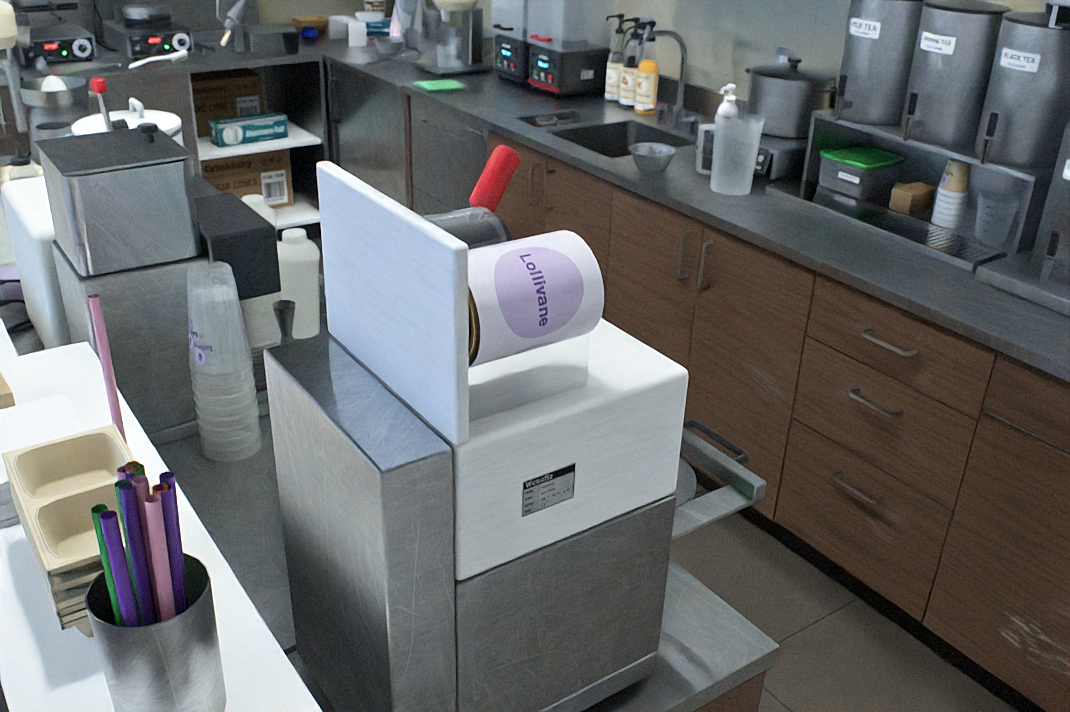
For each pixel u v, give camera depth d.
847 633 2.550
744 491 1.185
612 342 1.030
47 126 2.659
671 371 0.978
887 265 2.390
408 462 0.822
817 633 2.547
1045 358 1.981
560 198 3.268
